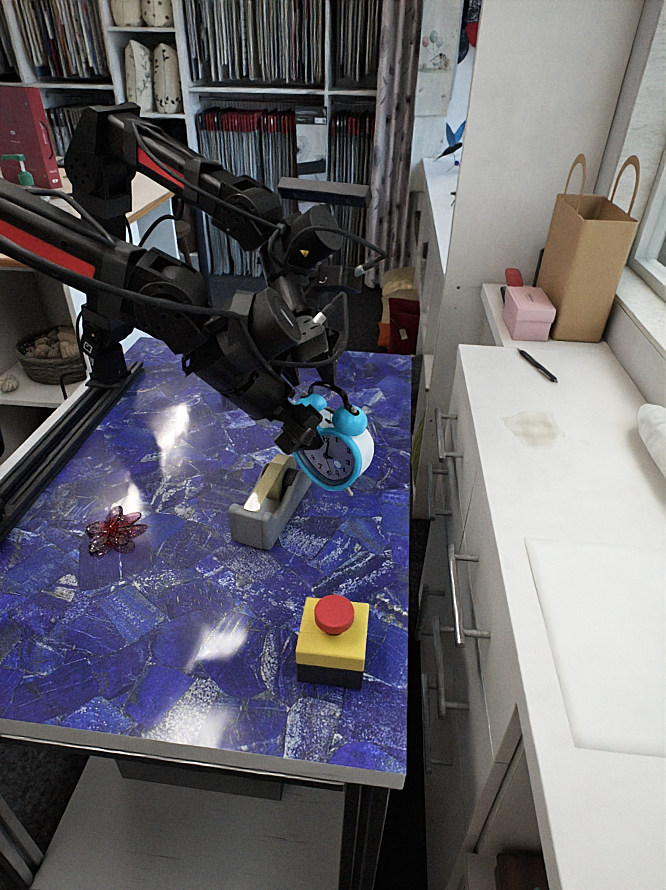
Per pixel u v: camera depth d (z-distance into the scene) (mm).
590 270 1084
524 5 1132
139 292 523
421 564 1782
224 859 933
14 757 1287
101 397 1000
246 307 540
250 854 939
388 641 623
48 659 599
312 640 560
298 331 583
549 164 1289
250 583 687
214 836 960
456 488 1054
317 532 760
